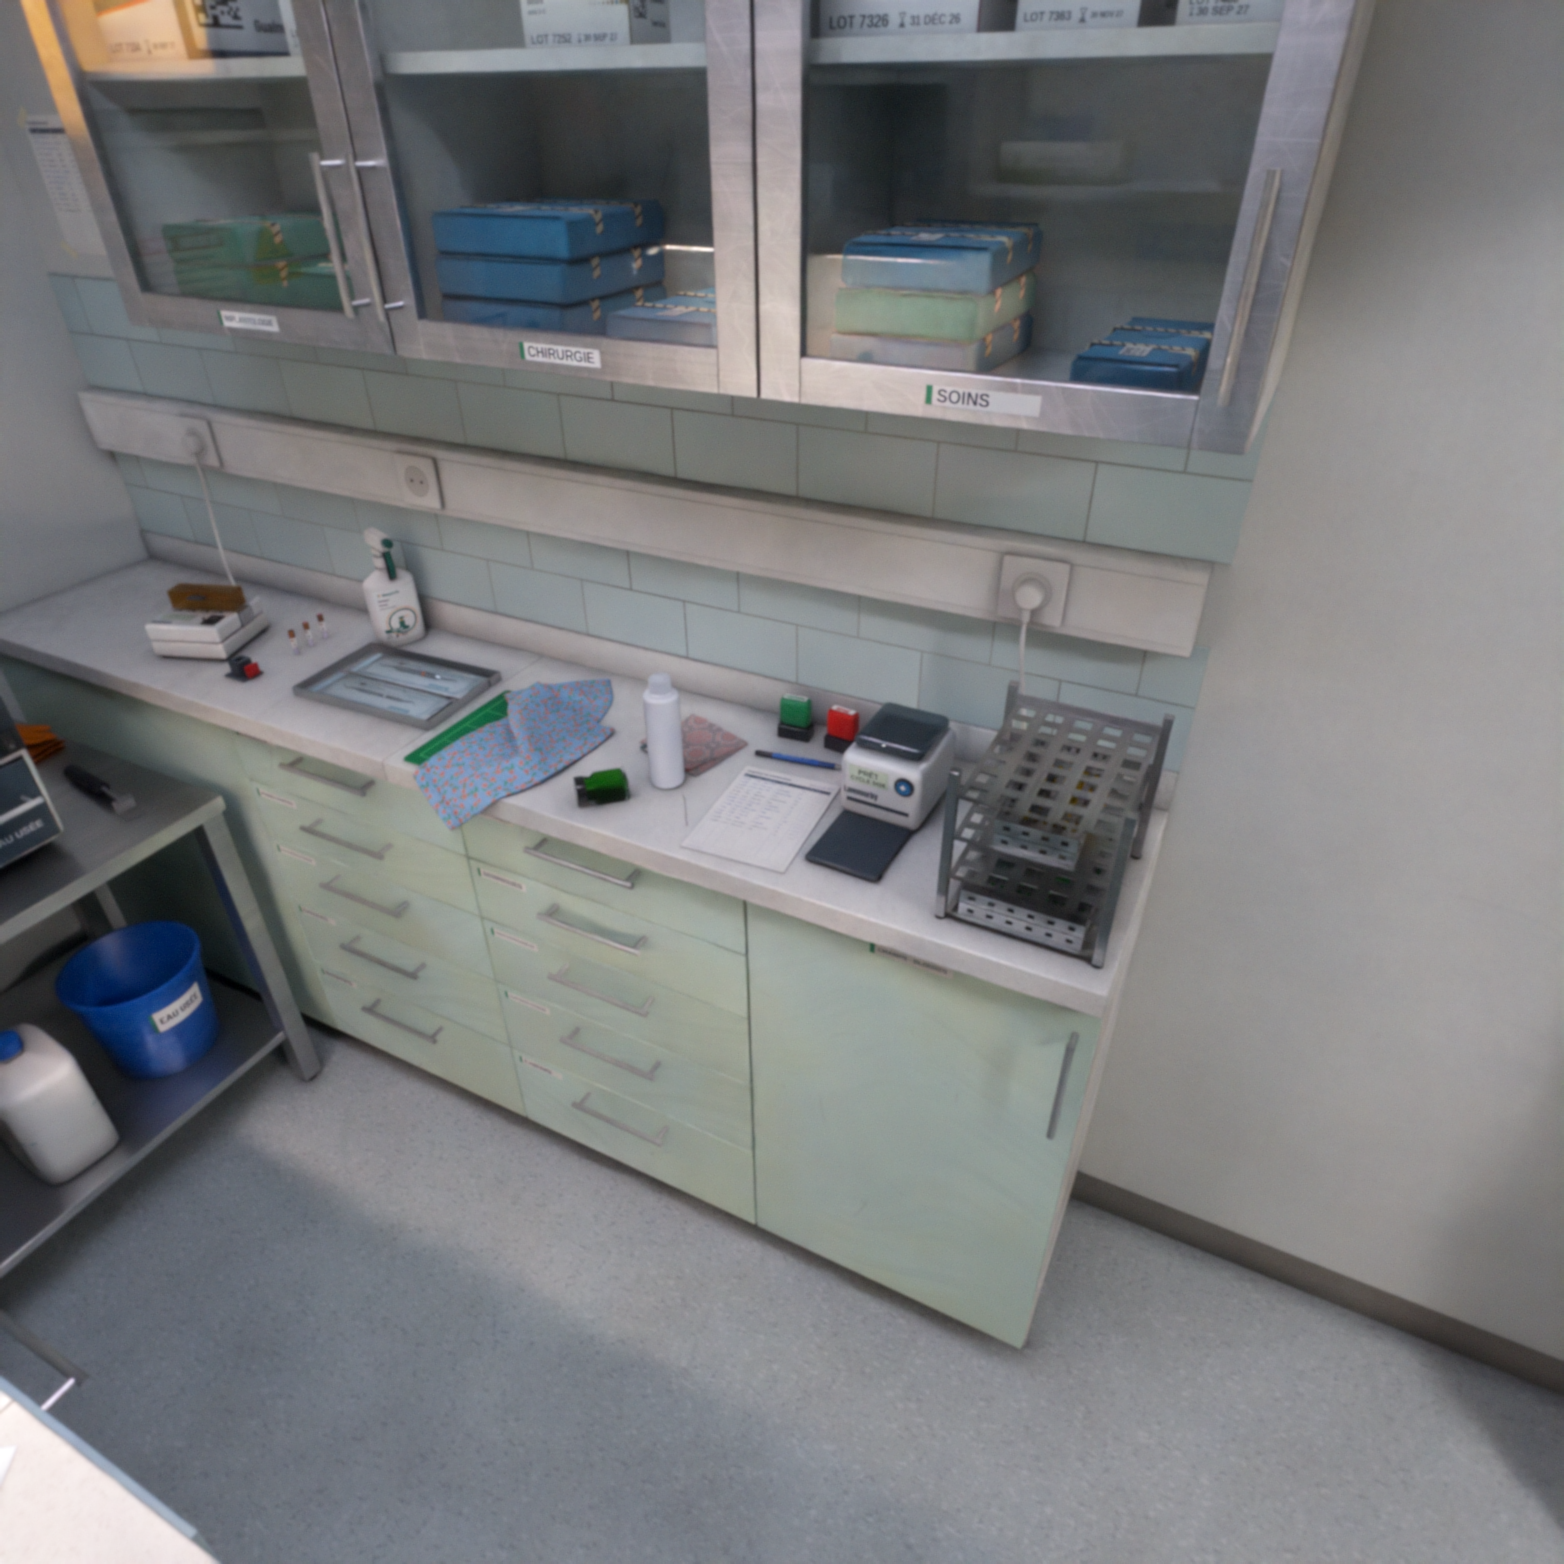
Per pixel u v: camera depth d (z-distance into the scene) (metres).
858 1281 1.776
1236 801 1.357
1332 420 1.087
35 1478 0.726
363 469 1.725
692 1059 1.587
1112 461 1.204
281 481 1.838
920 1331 1.703
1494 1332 1.612
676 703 1.381
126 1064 1.921
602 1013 1.638
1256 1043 1.540
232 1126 2.054
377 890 1.768
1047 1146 1.315
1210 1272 1.785
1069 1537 1.457
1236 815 1.367
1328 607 1.183
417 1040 1.991
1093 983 1.126
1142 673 1.319
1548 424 1.005
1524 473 1.034
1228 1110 1.631
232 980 2.397
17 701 2.043
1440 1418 1.585
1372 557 1.136
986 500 1.298
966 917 1.200
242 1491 1.513
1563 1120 1.374
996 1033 1.253
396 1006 1.958
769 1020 1.448
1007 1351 1.675
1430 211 0.965
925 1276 1.595
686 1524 1.474
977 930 1.199
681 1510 1.489
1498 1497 1.495
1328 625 1.193
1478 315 0.987
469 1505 1.496
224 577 2.113
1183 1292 1.755
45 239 1.869
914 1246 1.568
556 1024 1.721
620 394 1.467
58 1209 1.725
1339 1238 1.660
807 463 1.386
